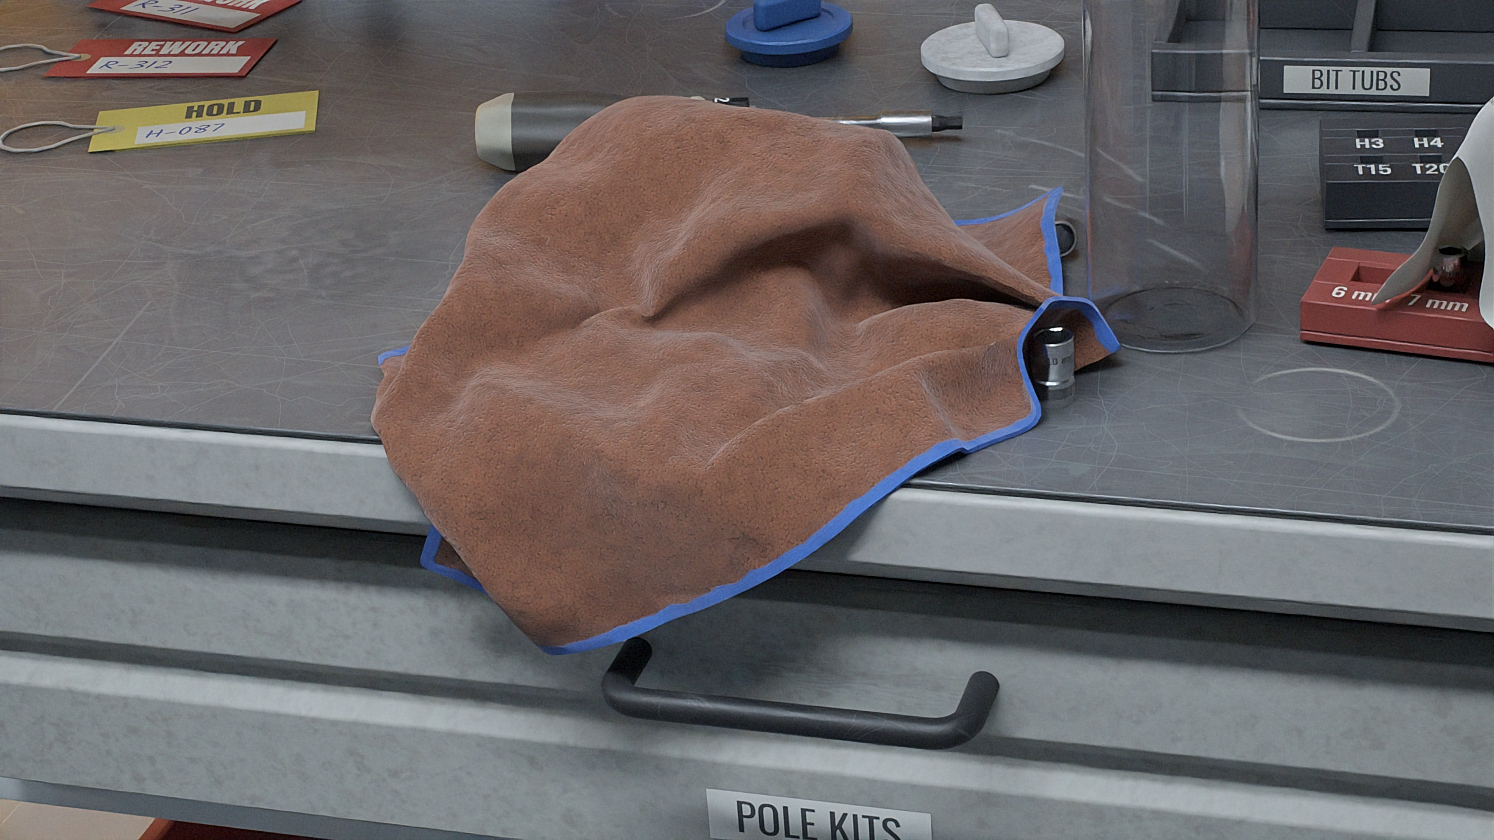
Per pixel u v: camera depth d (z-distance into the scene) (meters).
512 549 1.031
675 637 1.067
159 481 1.078
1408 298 1.048
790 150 1.089
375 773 1.137
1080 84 1.305
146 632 1.138
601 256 1.096
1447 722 0.991
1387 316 1.042
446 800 1.133
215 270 1.187
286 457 1.057
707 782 1.093
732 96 1.321
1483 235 1.047
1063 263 1.138
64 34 1.459
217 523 1.127
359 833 1.176
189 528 1.124
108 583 1.132
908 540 0.997
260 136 1.315
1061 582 1.029
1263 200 1.178
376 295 1.155
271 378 1.095
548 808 1.120
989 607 1.033
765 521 1.002
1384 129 1.178
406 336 1.120
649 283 1.078
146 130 1.330
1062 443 1.007
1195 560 0.969
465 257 1.079
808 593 1.050
